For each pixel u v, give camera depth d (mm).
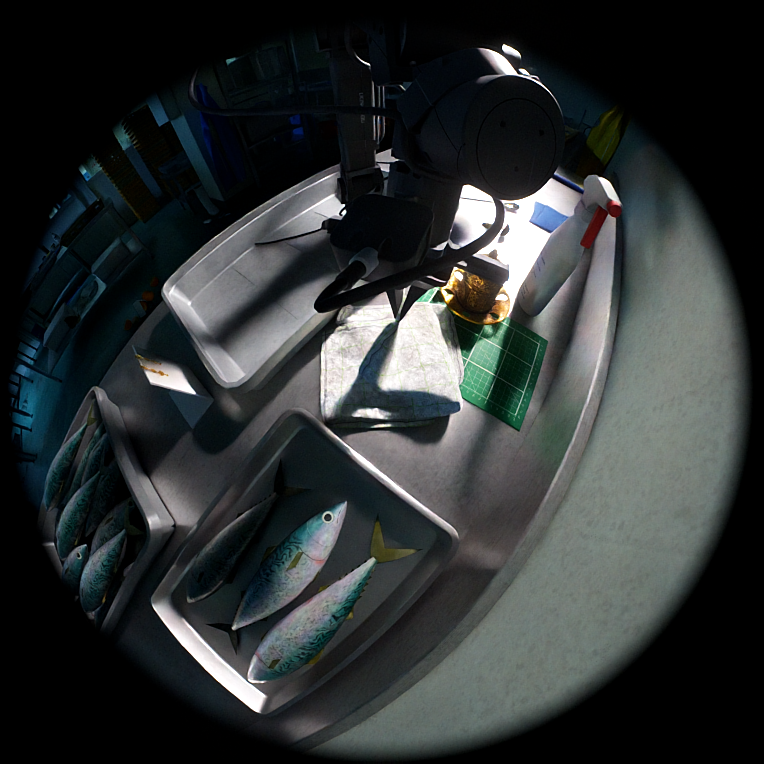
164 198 2567
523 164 74
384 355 284
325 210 503
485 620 147
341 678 177
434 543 270
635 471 116
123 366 382
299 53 2017
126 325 1440
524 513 193
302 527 256
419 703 102
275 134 1690
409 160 106
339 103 198
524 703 54
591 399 208
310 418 293
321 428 289
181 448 320
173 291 377
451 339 362
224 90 940
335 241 111
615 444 155
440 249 162
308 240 462
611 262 299
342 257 117
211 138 1232
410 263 109
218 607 232
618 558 86
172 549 263
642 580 61
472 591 168
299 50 1951
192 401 344
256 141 1656
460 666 117
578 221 218
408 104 75
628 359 191
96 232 1919
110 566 175
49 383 1399
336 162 2255
